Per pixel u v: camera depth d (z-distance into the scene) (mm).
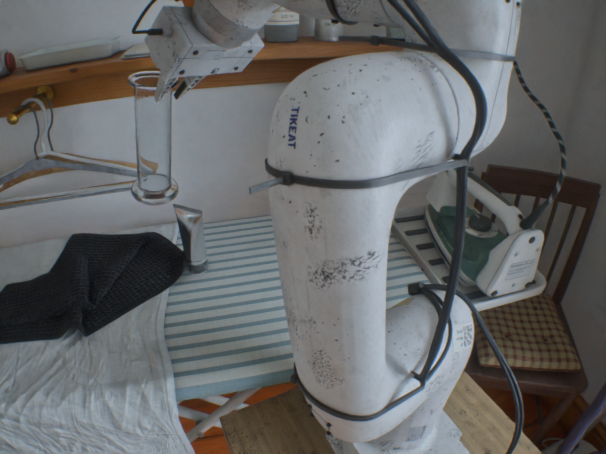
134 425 421
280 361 475
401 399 241
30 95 673
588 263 1061
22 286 564
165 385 432
